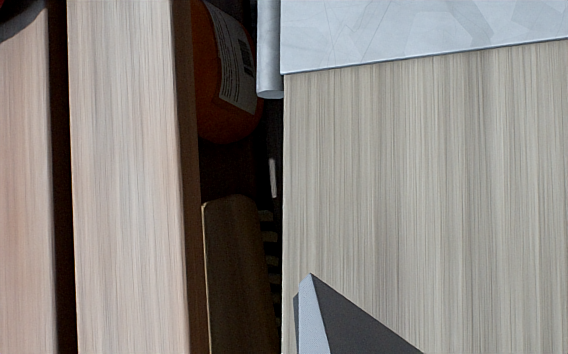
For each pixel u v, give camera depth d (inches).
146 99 21.68
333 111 15.75
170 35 21.73
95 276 21.46
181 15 22.03
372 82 15.60
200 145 35.98
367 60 15.59
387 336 6.52
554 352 14.13
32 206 22.24
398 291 15.00
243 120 34.54
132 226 21.34
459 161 14.98
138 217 21.33
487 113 14.94
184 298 20.73
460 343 14.58
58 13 23.17
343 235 15.40
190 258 20.98
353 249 15.32
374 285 15.13
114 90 21.97
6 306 22.09
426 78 15.33
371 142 15.47
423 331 14.79
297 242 15.63
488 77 15.01
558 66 14.69
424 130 15.22
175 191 21.13
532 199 14.54
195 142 21.74
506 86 14.90
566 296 14.19
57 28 23.06
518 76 14.87
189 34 22.17
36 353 21.67
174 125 21.38
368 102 15.58
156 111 21.55
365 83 15.64
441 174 15.04
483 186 14.80
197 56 32.48
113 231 21.48
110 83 22.03
